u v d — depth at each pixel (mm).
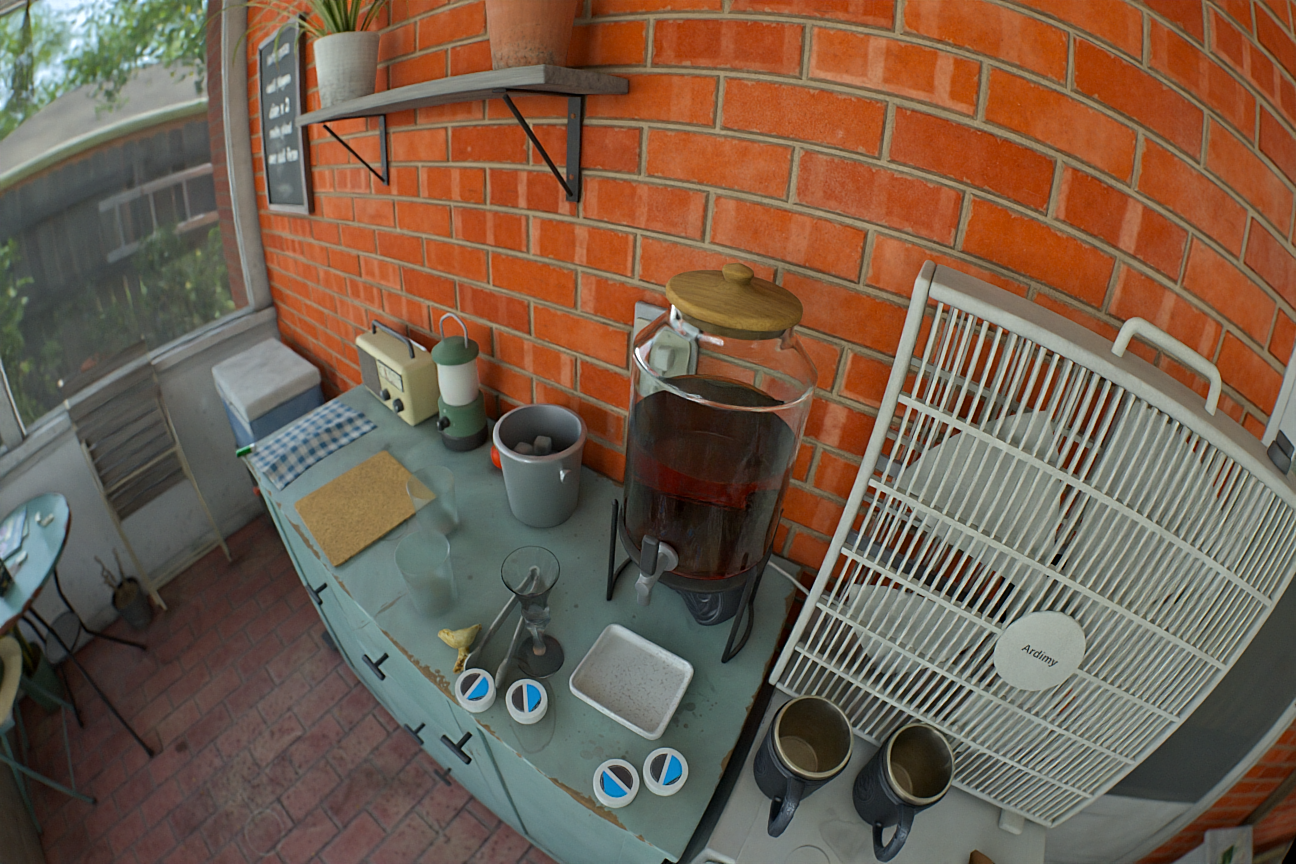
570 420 779
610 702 510
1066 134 304
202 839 643
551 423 801
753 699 518
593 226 687
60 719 613
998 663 319
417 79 757
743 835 390
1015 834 307
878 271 494
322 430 881
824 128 463
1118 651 230
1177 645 176
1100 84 252
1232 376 222
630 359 747
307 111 1012
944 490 370
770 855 368
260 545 1630
